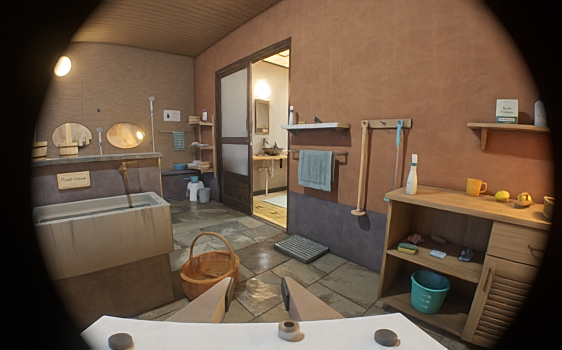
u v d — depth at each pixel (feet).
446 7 3.998
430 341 0.173
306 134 7.189
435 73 4.406
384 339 0.174
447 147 4.435
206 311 0.330
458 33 3.953
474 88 3.933
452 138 4.346
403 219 4.669
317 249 6.906
